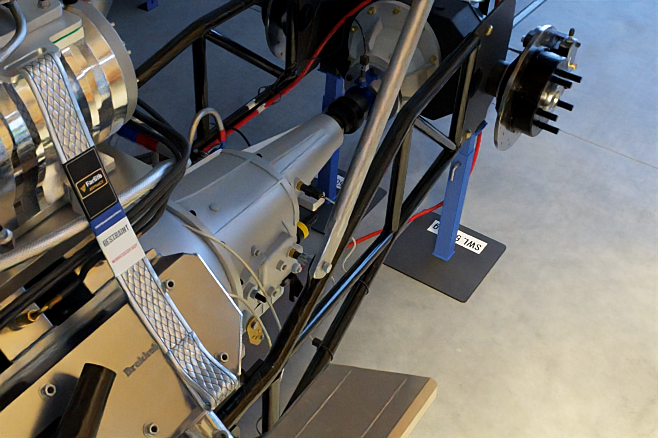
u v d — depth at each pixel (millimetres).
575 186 2648
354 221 1464
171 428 991
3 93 920
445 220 2299
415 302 2264
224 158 1679
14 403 889
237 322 1080
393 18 1980
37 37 938
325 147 1829
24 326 1014
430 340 2173
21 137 946
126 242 992
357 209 1474
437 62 1979
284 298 2248
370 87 1974
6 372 999
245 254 1551
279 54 2203
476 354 2149
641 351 2185
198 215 1509
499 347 2169
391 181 1689
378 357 2125
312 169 1791
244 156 1677
